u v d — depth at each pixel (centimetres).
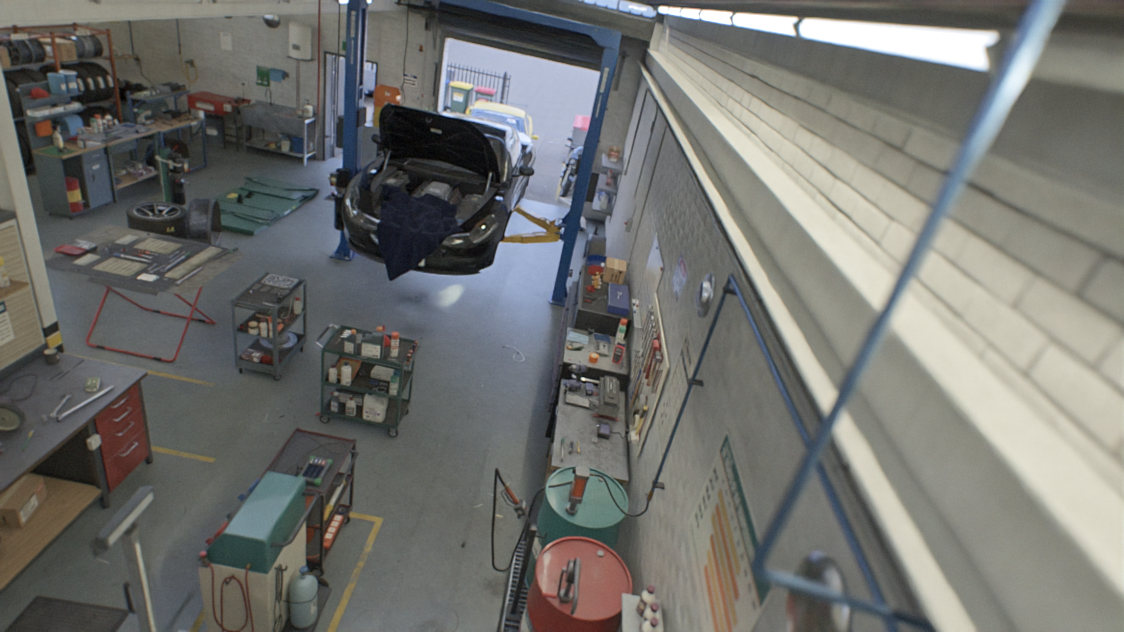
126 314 670.8
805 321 209.3
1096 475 98.3
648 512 394.3
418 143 695.8
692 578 283.9
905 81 183.4
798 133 267.3
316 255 886.3
